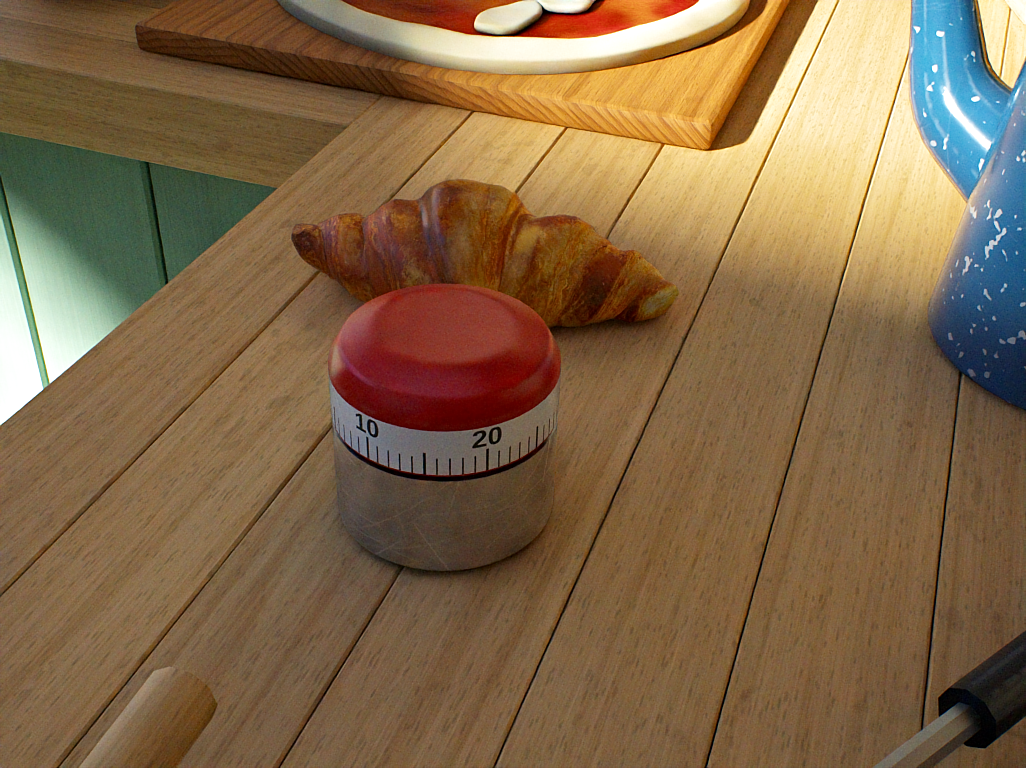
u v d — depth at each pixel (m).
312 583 0.345
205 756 0.299
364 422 0.326
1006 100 0.445
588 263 0.443
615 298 0.444
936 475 0.393
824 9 0.736
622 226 0.517
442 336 0.333
